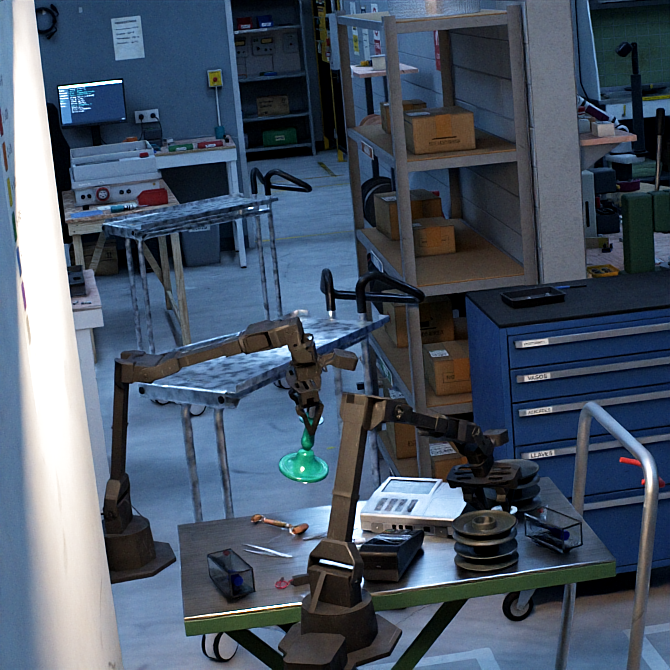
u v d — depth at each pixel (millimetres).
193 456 4010
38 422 1932
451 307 5505
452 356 4871
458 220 5756
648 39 10781
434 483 3161
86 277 5990
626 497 4272
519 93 4573
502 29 4794
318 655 2416
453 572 2834
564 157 4588
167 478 5982
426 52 6175
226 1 10441
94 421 5541
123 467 2977
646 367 4215
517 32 4529
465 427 2804
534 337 4149
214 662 4315
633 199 4765
